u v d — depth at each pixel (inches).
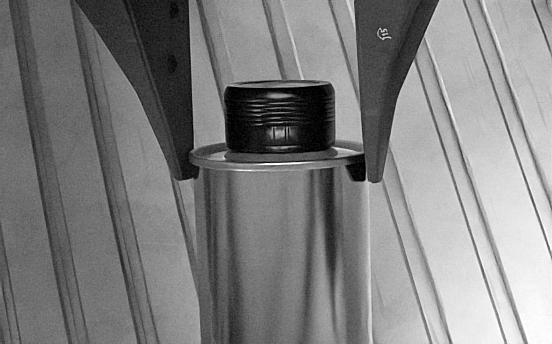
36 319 22.29
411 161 23.20
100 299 22.39
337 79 23.90
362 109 13.58
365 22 12.73
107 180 23.38
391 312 22.11
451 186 22.98
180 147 14.36
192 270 22.57
